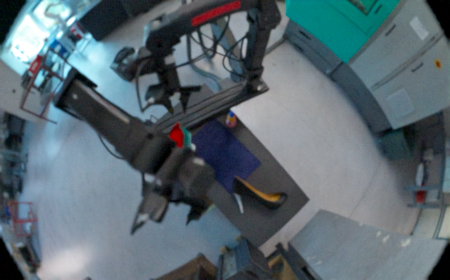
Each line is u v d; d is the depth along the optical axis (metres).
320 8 0.763
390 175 1.102
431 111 0.316
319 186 1.127
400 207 0.981
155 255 1.006
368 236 0.441
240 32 1.490
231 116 0.524
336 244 0.606
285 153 1.193
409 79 0.448
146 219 0.198
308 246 0.794
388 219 0.973
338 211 1.067
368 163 1.151
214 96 0.622
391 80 0.639
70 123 1.293
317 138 1.216
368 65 0.784
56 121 1.315
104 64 1.465
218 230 1.070
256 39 0.321
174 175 0.222
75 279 0.737
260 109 1.274
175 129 0.421
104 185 1.138
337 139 1.211
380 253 0.283
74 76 0.165
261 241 0.519
